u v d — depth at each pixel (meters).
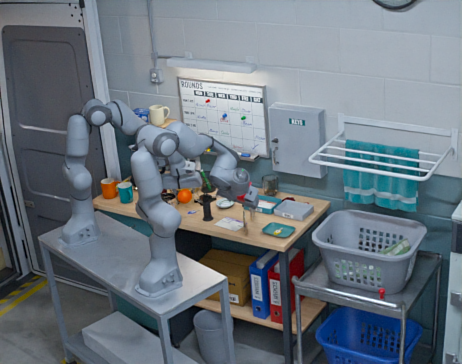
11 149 4.803
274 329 4.416
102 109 3.524
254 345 4.291
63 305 4.832
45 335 4.534
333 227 3.642
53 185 4.714
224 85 3.987
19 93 4.549
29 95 4.507
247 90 3.921
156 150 3.024
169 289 3.276
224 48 3.911
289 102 3.829
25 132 4.644
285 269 3.624
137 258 3.564
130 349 3.820
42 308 4.815
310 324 4.006
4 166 4.971
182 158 3.754
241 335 4.390
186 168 3.773
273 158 3.879
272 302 3.957
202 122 4.165
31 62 4.386
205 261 4.263
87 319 4.666
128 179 4.329
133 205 4.076
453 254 2.801
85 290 4.983
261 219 3.804
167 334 3.182
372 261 3.314
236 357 4.202
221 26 3.867
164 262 3.264
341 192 3.872
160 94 4.272
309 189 3.973
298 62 3.708
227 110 4.041
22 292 5.013
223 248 4.474
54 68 4.304
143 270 3.459
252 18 3.749
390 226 3.570
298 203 3.868
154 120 4.191
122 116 3.602
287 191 4.056
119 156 4.643
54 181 4.693
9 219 5.054
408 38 3.346
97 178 4.457
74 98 4.312
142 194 3.131
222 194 3.506
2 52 4.492
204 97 4.090
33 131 4.600
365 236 3.653
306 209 3.848
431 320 3.872
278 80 3.813
